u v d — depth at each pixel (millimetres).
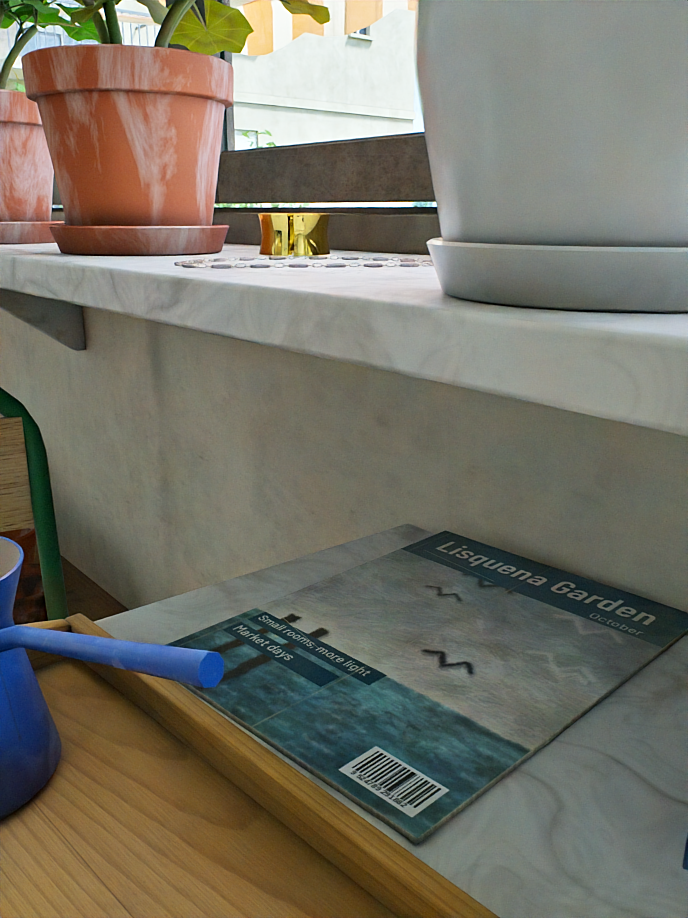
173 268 520
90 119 625
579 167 280
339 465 809
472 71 290
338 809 319
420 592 557
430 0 304
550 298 301
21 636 296
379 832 307
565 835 346
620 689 452
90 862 318
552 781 379
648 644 491
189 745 386
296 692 440
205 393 988
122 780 364
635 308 294
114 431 1219
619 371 258
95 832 334
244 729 415
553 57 269
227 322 431
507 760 385
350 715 420
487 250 307
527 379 287
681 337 243
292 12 686
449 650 483
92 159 639
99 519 1332
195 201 679
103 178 644
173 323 478
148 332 1073
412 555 616
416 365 328
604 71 264
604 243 289
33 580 1135
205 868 316
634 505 561
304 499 868
